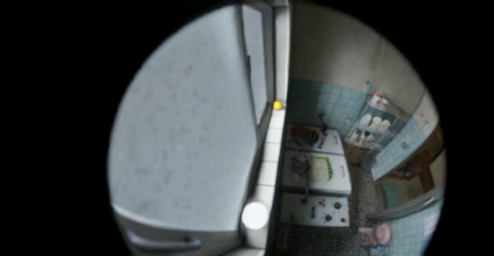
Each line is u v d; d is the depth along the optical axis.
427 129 0.569
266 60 0.448
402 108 0.803
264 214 0.316
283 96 0.644
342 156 1.117
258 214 0.316
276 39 0.360
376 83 0.725
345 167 1.047
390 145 1.280
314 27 0.464
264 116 0.594
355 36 0.419
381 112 0.969
